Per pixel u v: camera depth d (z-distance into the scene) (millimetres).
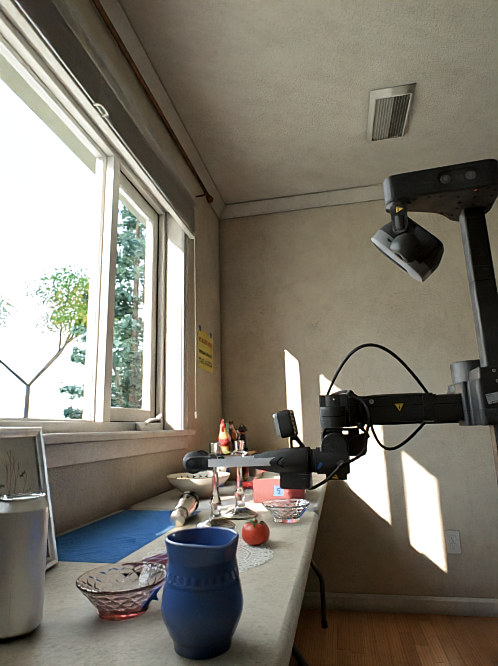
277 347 2662
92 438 1168
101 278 1578
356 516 2375
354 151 2353
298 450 744
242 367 2681
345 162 2450
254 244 2835
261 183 2638
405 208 736
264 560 766
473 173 726
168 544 472
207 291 2527
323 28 1612
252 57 1732
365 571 2310
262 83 1866
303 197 2781
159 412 1951
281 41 1663
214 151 2319
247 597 603
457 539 2248
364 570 2312
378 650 1865
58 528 1066
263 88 1894
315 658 1818
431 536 2280
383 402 795
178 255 2125
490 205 781
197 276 2355
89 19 1394
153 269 2055
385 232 747
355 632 2036
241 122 2103
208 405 2384
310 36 1645
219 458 823
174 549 464
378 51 1720
